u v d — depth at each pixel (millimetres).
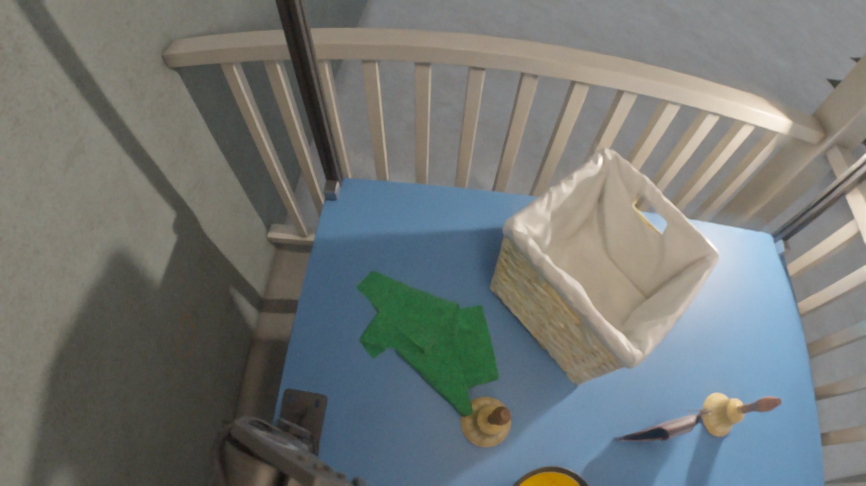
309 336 672
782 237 729
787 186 791
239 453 226
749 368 630
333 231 765
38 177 468
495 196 802
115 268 681
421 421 610
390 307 678
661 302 539
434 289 712
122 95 627
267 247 1465
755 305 690
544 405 619
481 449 590
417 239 757
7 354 425
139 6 604
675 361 645
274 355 1367
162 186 809
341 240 756
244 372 1334
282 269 1519
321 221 776
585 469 569
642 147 842
